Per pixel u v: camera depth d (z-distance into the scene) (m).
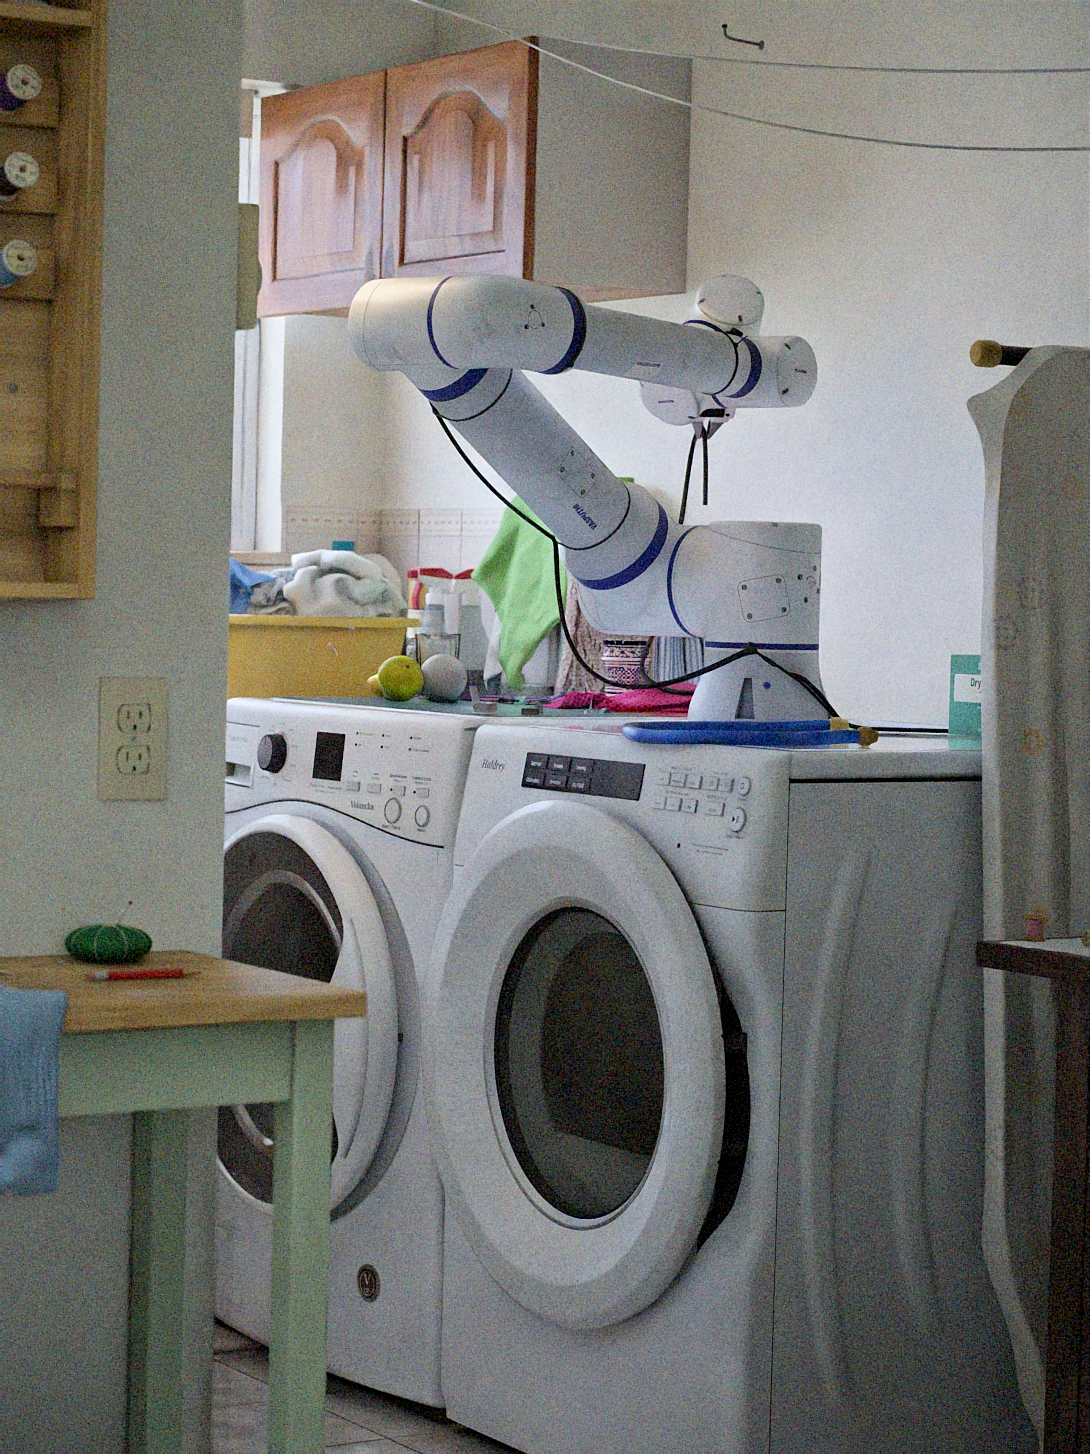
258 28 6.027
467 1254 4.478
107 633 3.120
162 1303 3.118
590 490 4.554
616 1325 4.175
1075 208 4.744
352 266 5.851
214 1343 5.003
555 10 5.879
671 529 4.672
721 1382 3.996
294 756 4.850
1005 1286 4.076
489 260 5.457
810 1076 4.012
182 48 3.133
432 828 4.568
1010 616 4.076
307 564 5.774
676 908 4.013
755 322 4.803
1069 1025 3.835
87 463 3.008
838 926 4.022
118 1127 3.150
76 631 3.103
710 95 5.488
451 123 5.559
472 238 5.508
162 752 3.151
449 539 6.161
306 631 5.690
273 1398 2.906
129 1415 3.170
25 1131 2.709
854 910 4.034
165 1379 3.124
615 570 4.627
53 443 3.057
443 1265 4.535
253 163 6.307
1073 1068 3.830
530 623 5.648
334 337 6.312
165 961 3.071
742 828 3.985
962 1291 4.162
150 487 3.137
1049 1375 3.863
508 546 5.770
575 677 5.536
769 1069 3.986
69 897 3.111
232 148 3.166
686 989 3.975
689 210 5.537
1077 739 4.134
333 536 6.322
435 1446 4.481
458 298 4.235
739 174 5.420
